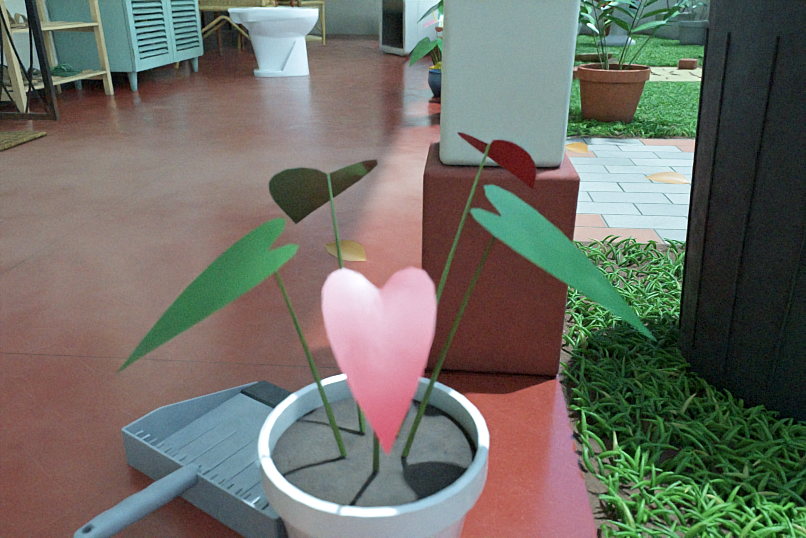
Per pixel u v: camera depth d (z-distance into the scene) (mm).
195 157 2161
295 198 644
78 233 1495
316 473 561
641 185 1872
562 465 776
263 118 2804
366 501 531
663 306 1101
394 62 4889
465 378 947
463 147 848
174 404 814
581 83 2670
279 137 2454
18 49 3133
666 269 1316
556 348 927
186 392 913
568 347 1030
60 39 3380
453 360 949
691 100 3139
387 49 5507
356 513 491
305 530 513
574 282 451
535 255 446
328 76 4117
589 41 6571
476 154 850
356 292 404
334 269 1311
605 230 1526
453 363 951
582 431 813
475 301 910
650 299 1143
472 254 883
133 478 755
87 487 742
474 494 539
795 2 678
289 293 1207
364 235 1491
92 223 1558
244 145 2328
